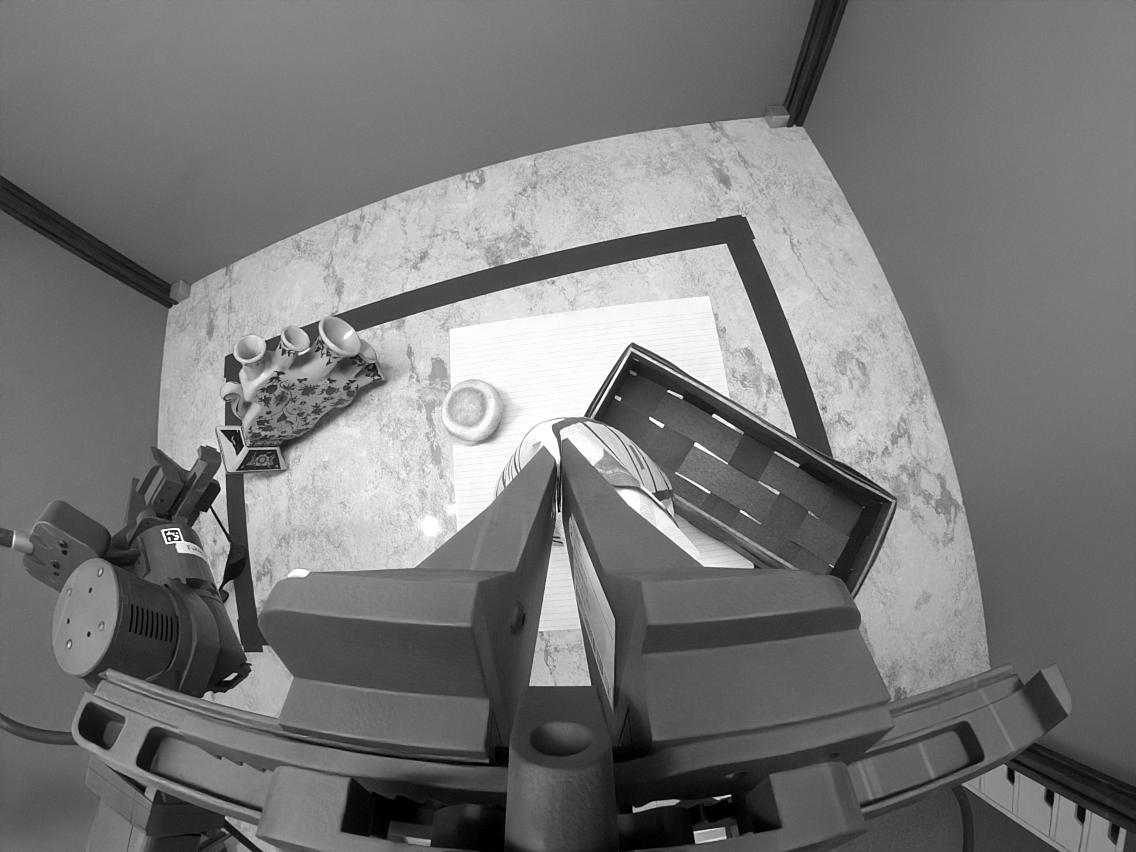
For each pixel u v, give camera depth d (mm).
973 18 233
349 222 654
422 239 627
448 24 402
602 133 622
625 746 57
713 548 495
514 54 463
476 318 588
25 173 317
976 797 877
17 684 268
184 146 426
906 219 458
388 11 366
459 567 72
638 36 460
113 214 463
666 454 522
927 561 457
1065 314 268
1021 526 363
